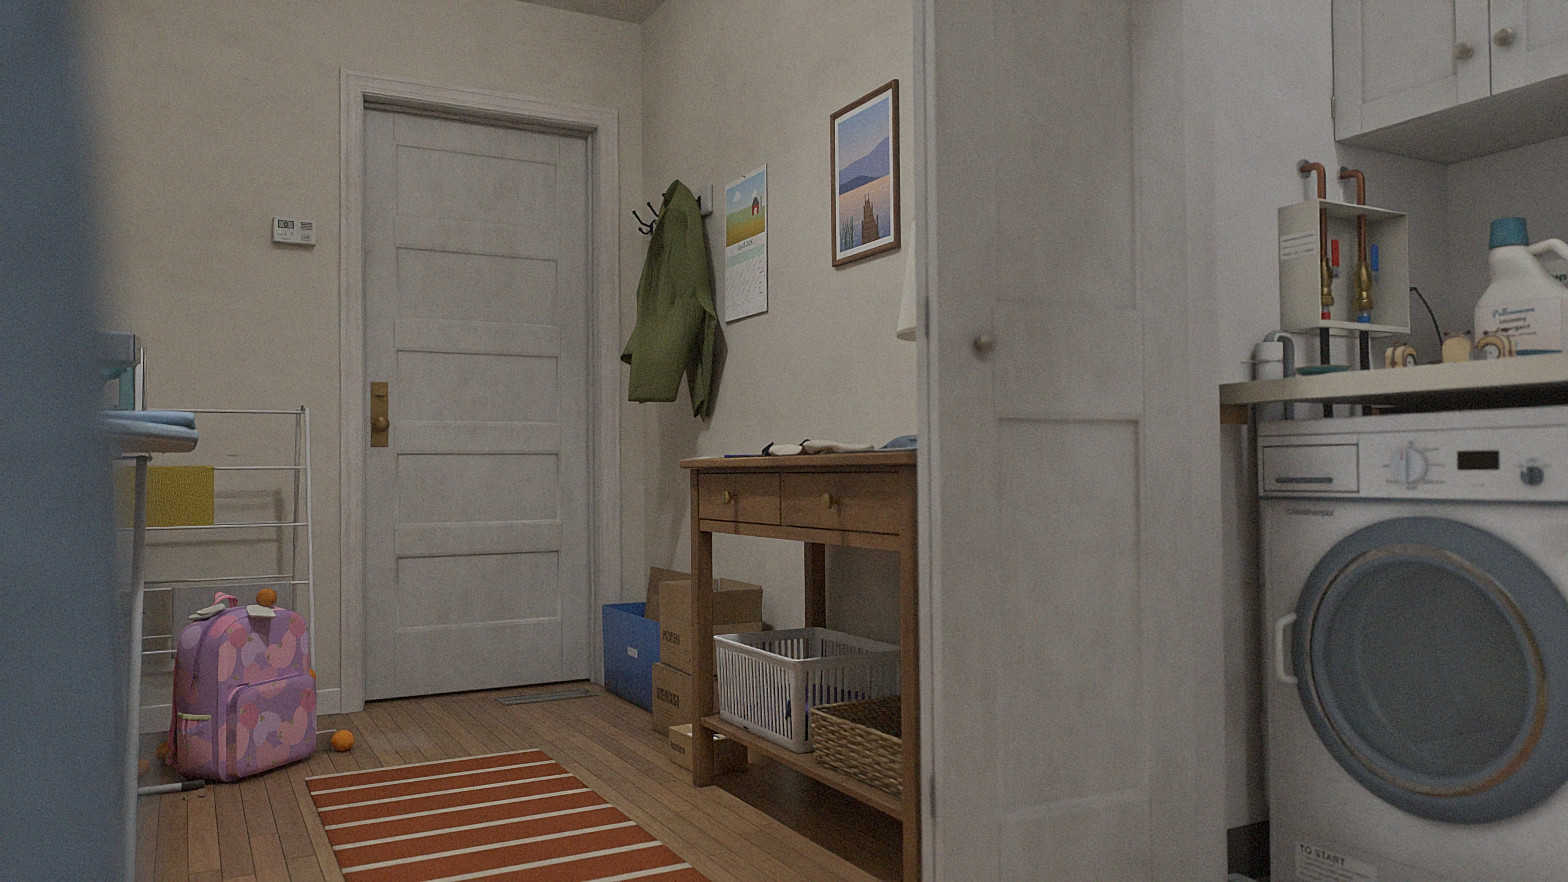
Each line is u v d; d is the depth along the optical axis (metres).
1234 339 2.102
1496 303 2.000
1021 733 1.719
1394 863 1.791
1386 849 1.803
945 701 1.652
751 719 2.600
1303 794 1.936
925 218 1.694
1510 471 1.624
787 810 2.534
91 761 0.194
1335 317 2.235
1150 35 1.843
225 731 2.795
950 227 1.675
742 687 2.590
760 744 2.452
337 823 2.456
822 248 2.982
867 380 2.784
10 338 0.193
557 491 4.092
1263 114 2.155
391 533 3.808
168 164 3.427
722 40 3.538
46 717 0.189
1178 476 1.846
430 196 3.905
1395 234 2.239
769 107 3.253
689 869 2.151
